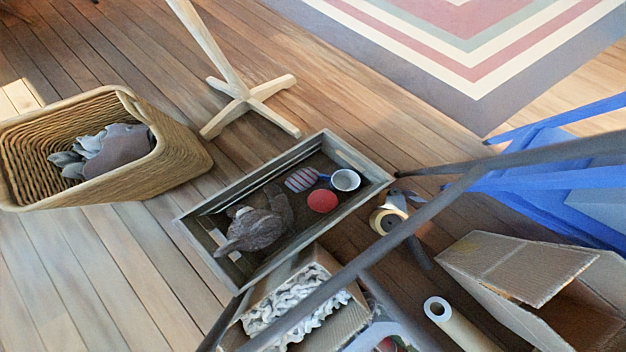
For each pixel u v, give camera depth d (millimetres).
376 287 143
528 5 748
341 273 166
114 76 633
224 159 525
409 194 468
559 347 239
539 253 301
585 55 651
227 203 411
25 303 409
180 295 411
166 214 472
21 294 413
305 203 473
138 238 453
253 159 524
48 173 362
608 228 319
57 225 465
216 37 698
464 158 523
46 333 389
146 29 715
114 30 714
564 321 335
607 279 280
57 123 373
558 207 332
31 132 366
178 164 382
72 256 439
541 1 757
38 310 403
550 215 341
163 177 403
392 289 414
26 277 425
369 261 165
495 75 621
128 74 636
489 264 335
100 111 395
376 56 654
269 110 507
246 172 511
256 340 149
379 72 631
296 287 329
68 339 385
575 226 322
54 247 446
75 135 416
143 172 343
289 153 359
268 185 430
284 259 289
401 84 610
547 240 448
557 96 596
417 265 430
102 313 400
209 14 744
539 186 277
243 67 645
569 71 626
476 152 529
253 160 523
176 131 423
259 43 686
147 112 347
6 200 289
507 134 462
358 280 420
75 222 466
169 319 396
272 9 754
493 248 366
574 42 674
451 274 412
